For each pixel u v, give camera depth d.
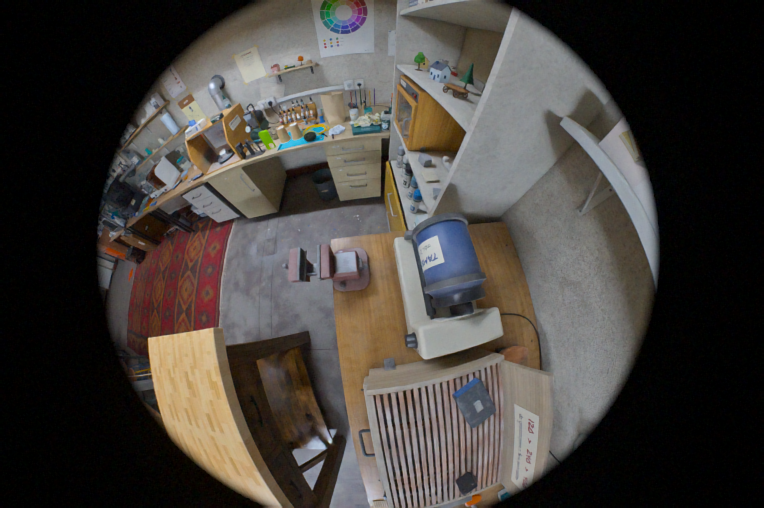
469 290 0.260
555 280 0.351
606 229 0.182
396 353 0.389
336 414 0.946
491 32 0.231
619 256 0.152
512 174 0.349
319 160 1.723
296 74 0.811
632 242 0.118
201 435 0.203
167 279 1.306
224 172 0.913
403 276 0.405
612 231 0.167
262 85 0.800
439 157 0.694
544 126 0.197
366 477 0.230
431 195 0.602
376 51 0.746
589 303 0.230
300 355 1.013
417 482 0.159
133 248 1.302
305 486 0.290
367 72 0.908
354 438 0.292
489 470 0.147
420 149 0.700
